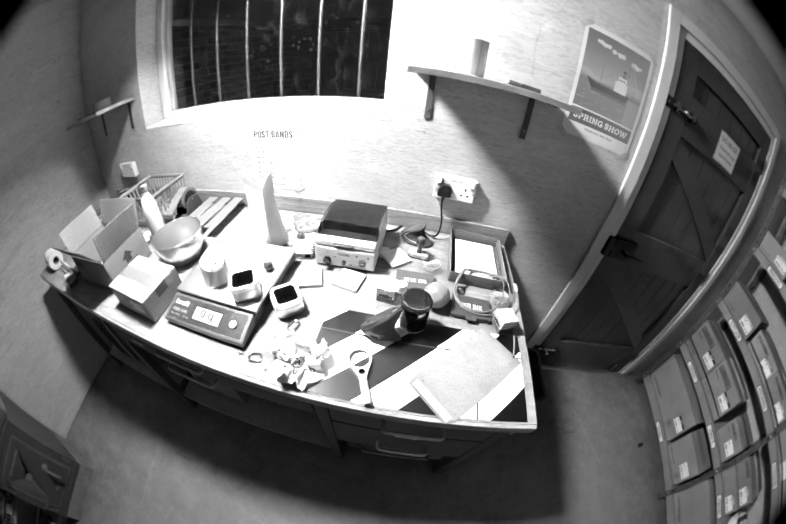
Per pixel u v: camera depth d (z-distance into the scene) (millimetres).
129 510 677
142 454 956
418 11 572
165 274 674
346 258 858
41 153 562
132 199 722
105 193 1167
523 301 1285
